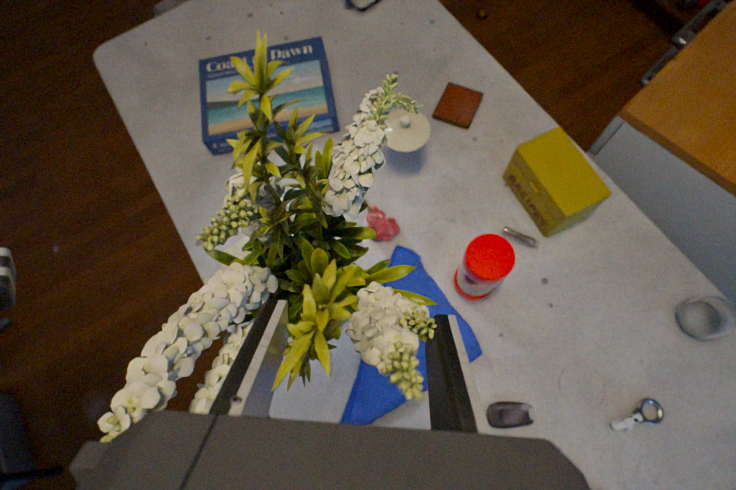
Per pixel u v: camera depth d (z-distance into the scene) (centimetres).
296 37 88.6
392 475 7.8
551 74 170.1
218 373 18.7
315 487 7.4
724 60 74.3
